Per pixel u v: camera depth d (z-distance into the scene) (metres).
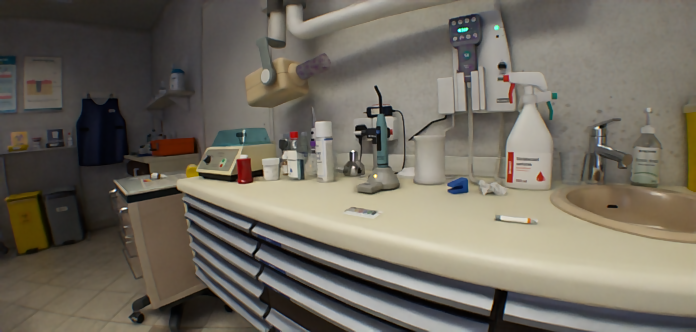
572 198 0.456
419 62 0.802
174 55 2.230
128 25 2.468
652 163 0.399
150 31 2.740
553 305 0.225
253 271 0.587
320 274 0.451
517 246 0.270
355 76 0.963
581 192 0.466
